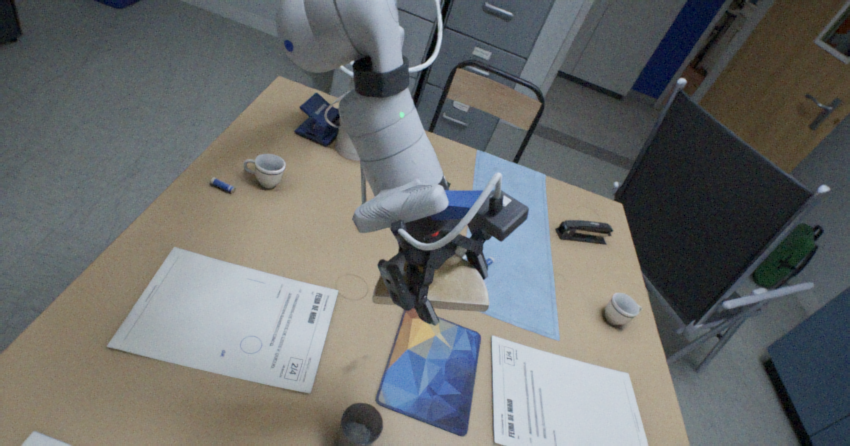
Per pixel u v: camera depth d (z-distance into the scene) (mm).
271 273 878
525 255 1147
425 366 834
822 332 2064
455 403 800
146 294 766
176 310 765
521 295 1042
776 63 2559
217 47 2929
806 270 2937
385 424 740
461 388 825
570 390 898
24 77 2197
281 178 1032
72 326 699
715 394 2115
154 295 770
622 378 956
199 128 2324
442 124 2749
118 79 2402
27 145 1916
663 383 986
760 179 1353
